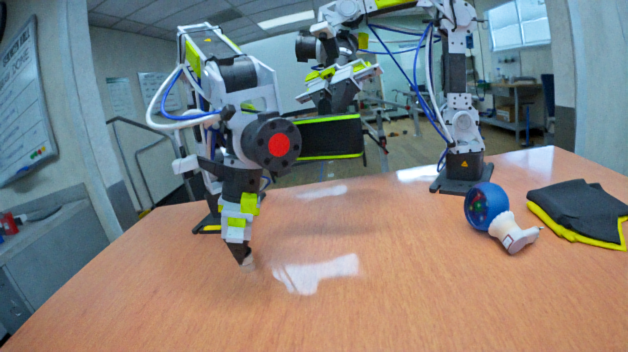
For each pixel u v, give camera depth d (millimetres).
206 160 337
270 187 3308
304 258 414
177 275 414
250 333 277
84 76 812
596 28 585
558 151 591
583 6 564
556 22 671
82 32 761
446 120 509
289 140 293
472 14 413
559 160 534
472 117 493
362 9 458
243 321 298
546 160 555
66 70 734
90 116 861
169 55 3938
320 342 253
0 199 1051
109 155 974
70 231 805
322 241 453
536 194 371
